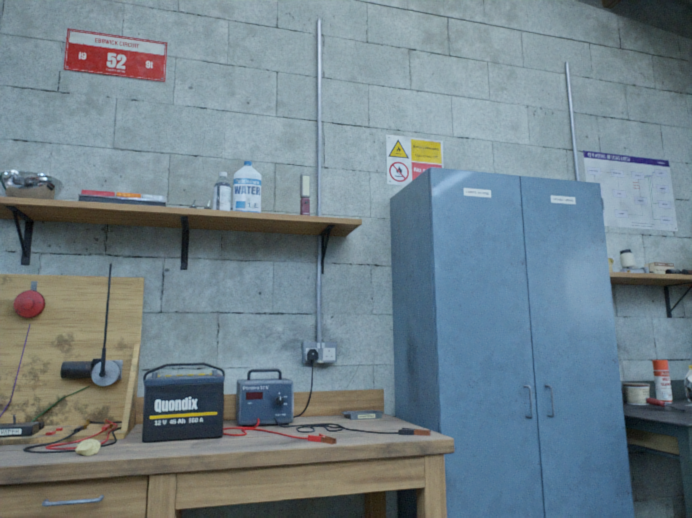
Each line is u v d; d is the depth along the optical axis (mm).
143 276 2008
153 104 2137
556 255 2008
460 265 1884
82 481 1279
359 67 2437
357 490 1450
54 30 2079
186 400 1553
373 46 2479
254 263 2136
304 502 2024
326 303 2190
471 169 2508
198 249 2084
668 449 1940
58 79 2051
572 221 2058
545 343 1925
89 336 1817
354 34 2462
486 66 2642
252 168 2059
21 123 1983
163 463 1314
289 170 2250
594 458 1896
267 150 2238
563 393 1909
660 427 1910
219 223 2001
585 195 2099
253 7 2339
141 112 2117
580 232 2059
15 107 1987
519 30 2748
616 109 2834
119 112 2093
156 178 2087
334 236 2253
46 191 1799
